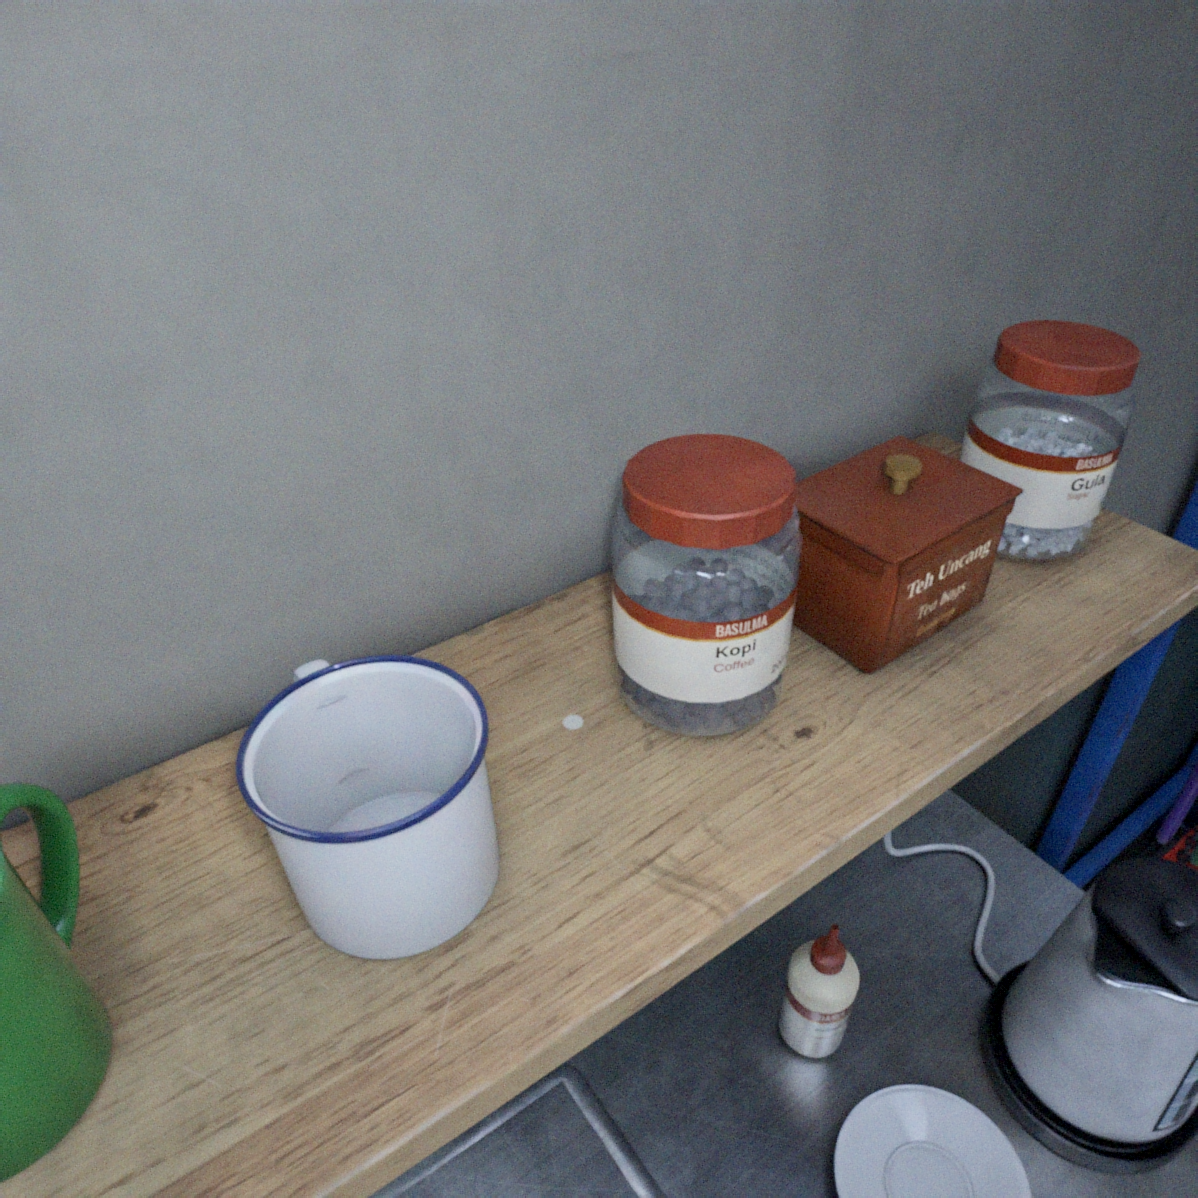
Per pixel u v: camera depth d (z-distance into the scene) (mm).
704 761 402
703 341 484
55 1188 266
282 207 327
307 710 338
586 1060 772
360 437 393
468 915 332
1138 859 665
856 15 434
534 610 495
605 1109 737
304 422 374
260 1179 268
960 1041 773
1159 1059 614
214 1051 301
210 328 334
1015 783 1240
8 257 285
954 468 461
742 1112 733
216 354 340
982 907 880
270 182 321
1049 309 675
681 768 399
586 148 387
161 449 345
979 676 441
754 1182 690
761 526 350
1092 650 454
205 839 374
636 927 336
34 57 264
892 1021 790
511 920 340
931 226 547
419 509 430
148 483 349
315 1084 291
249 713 431
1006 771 1187
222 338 338
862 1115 710
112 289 308
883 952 845
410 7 318
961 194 548
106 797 394
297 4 297
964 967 829
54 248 292
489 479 446
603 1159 705
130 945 334
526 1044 301
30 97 268
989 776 1154
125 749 401
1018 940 849
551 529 487
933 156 517
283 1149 275
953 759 398
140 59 280
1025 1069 709
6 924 244
